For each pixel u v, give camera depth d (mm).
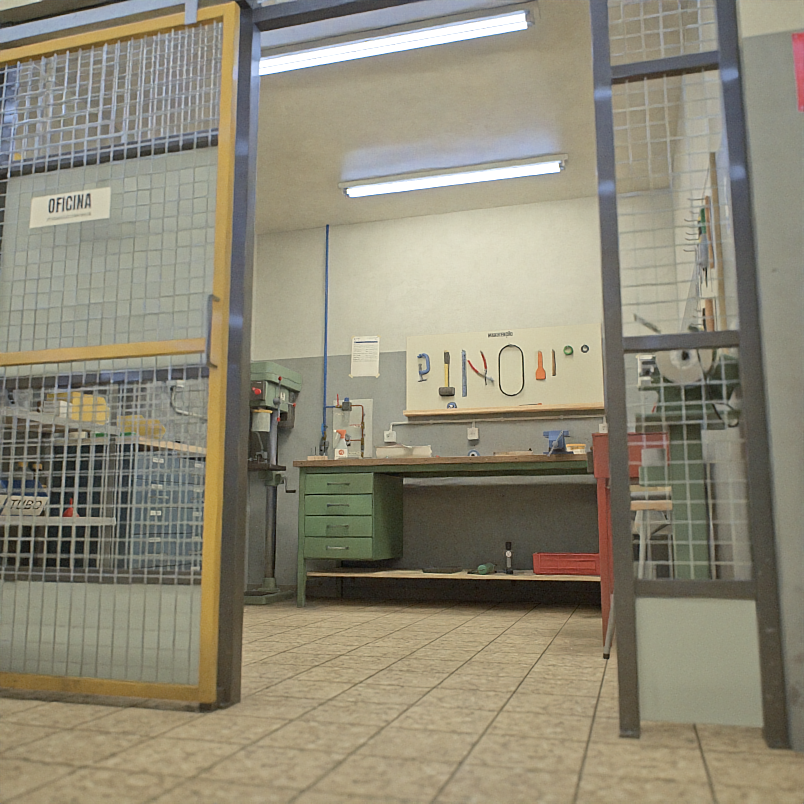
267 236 6149
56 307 2640
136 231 2593
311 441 5789
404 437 5592
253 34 2526
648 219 5329
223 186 2338
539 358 5361
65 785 1532
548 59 3847
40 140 3905
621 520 1983
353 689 2435
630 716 1910
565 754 1743
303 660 2953
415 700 2282
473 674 2677
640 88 4103
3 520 2969
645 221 5333
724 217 2561
